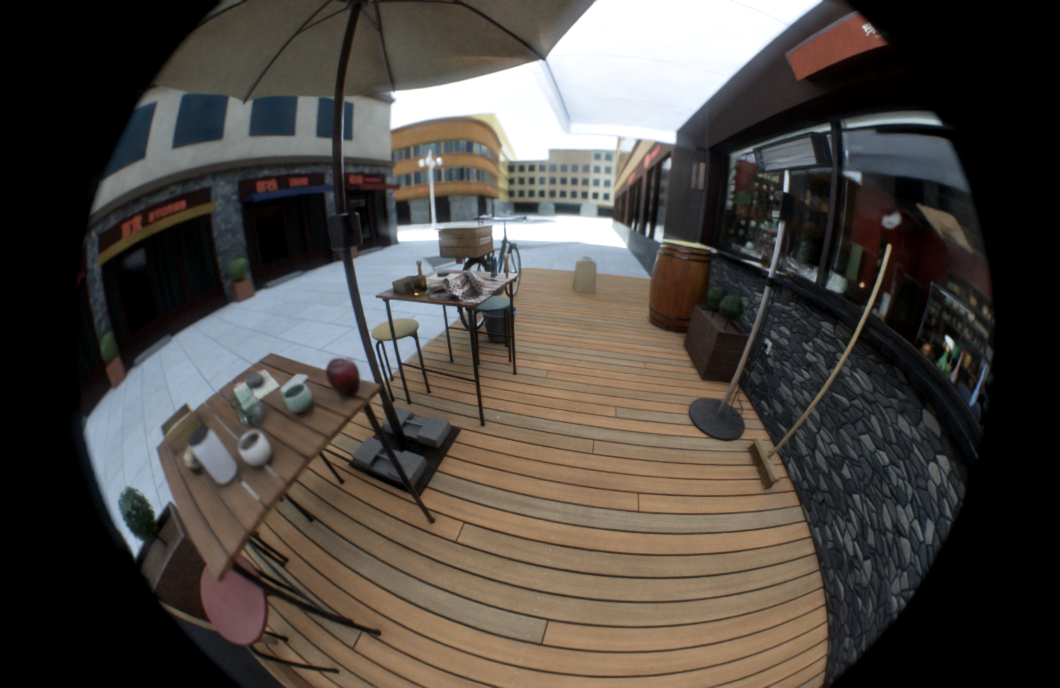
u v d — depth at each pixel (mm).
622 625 531
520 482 1105
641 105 2675
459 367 1934
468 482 1089
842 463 596
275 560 491
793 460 953
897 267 1690
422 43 736
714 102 1859
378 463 1074
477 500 1010
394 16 522
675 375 1871
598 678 356
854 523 379
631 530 876
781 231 883
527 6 527
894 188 1052
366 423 1356
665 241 2355
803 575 452
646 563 738
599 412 1531
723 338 1625
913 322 1479
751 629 357
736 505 889
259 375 516
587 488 1075
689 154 2938
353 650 336
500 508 983
